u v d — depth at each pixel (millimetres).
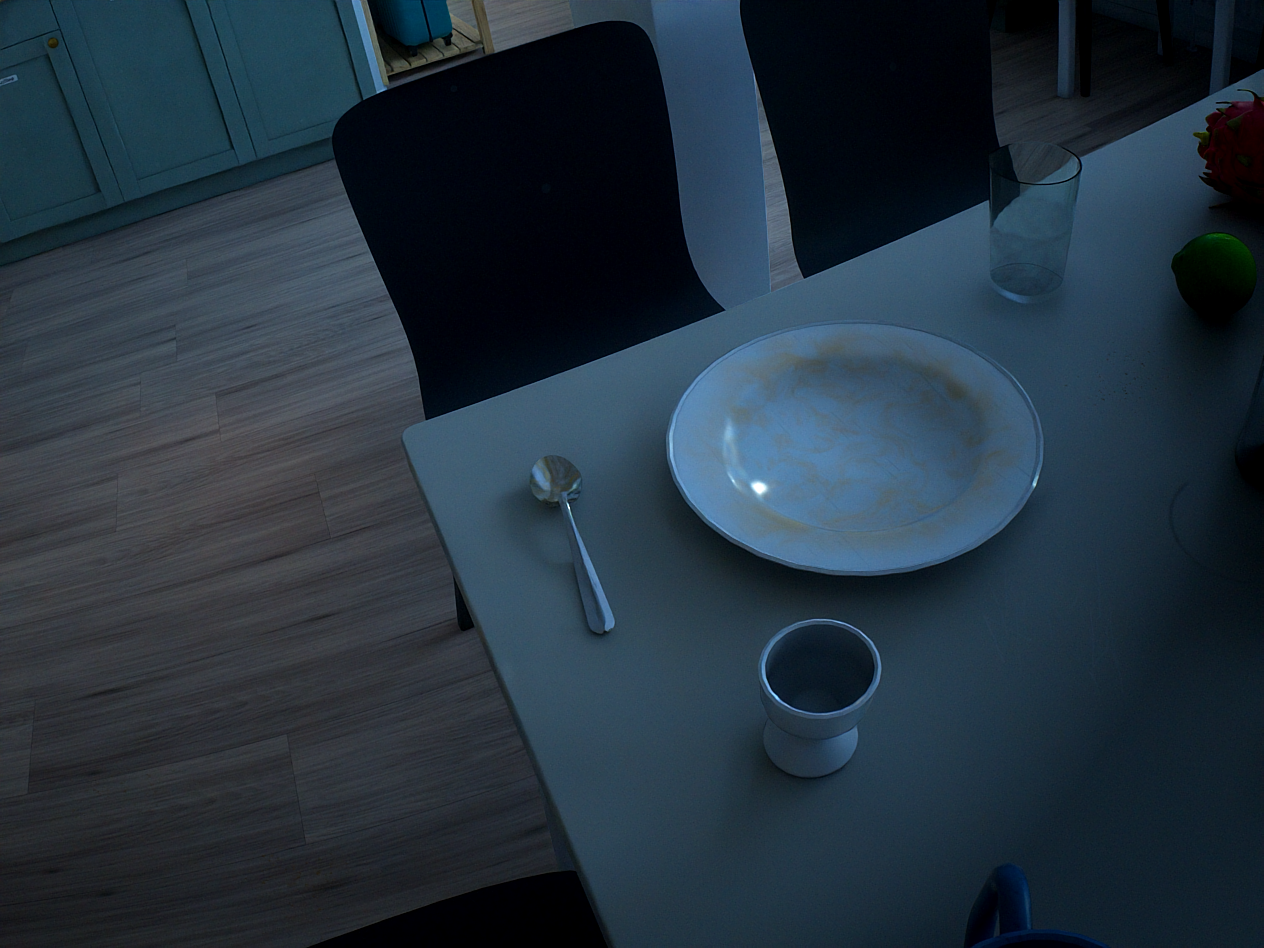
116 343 2480
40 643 1543
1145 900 220
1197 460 380
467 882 980
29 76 2927
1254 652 278
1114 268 538
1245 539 327
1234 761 244
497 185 1125
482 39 3815
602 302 1167
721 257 1482
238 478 1838
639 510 510
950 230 646
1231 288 432
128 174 3094
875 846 294
